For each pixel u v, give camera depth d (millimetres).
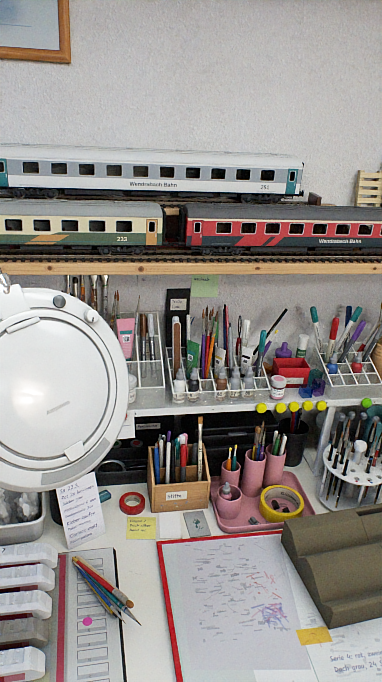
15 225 976
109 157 969
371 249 1065
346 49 1031
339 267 1057
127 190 1005
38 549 994
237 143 1075
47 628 881
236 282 1214
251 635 901
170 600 951
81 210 926
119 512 1148
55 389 609
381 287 1287
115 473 1203
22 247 942
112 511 1149
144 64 981
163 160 988
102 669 842
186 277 1187
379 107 1092
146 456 1301
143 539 1085
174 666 855
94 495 1074
